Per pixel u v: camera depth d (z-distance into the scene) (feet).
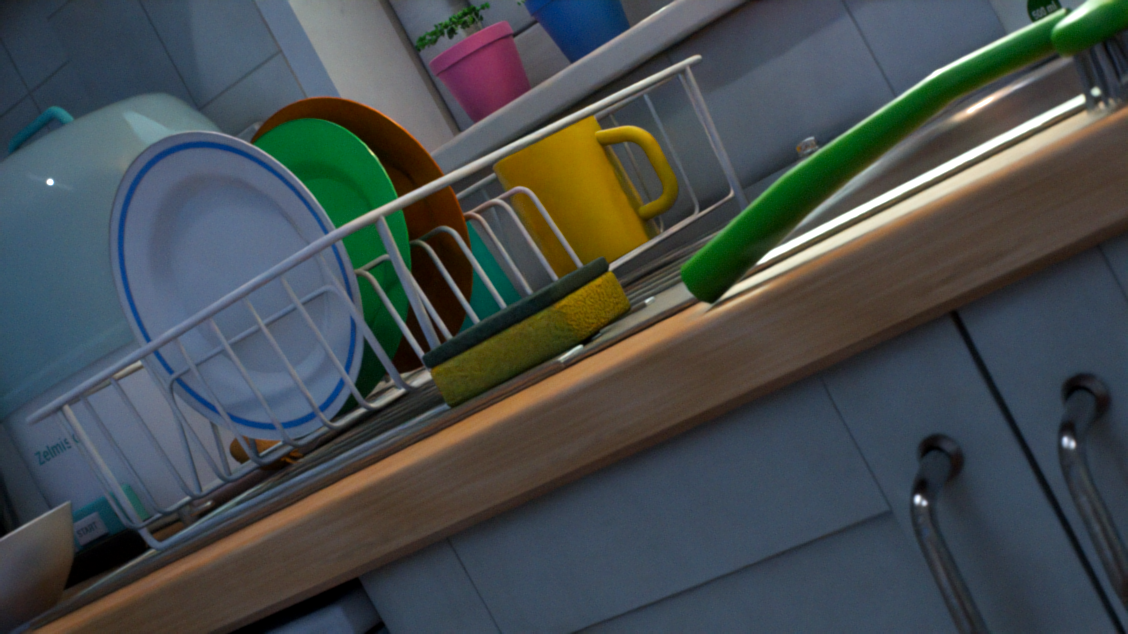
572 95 5.260
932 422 2.915
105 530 5.249
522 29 5.955
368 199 4.341
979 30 4.732
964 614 2.810
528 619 3.441
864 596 3.103
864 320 2.769
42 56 6.378
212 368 4.432
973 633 2.809
